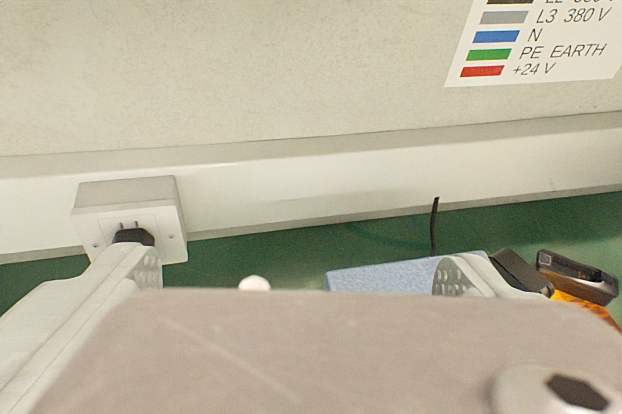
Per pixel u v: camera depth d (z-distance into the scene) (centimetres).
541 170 56.8
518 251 60.4
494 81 49.4
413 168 51.3
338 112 47.6
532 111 54.0
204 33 38.7
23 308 8.1
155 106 42.5
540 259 55.8
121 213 40.3
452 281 11.6
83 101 40.7
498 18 44.1
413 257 58.2
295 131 48.1
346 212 54.2
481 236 61.9
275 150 46.8
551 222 64.9
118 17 36.5
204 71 41.1
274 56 41.5
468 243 60.7
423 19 42.3
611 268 59.6
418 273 40.3
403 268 40.6
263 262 55.8
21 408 6.1
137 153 44.7
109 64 38.9
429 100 49.3
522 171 56.1
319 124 48.1
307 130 48.4
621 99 56.0
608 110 56.9
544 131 53.0
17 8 34.7
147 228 42.3
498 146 51.9
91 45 37.5
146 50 38.7
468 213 64.9
